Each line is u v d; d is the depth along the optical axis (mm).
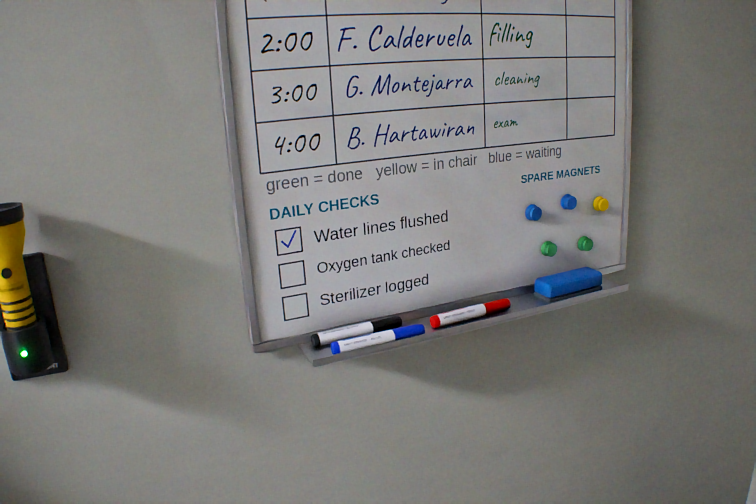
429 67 814
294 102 755
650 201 1046
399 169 832
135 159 706
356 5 756
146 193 721
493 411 1014
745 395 1326
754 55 1079
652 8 953
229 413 829
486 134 872
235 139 734
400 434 950
